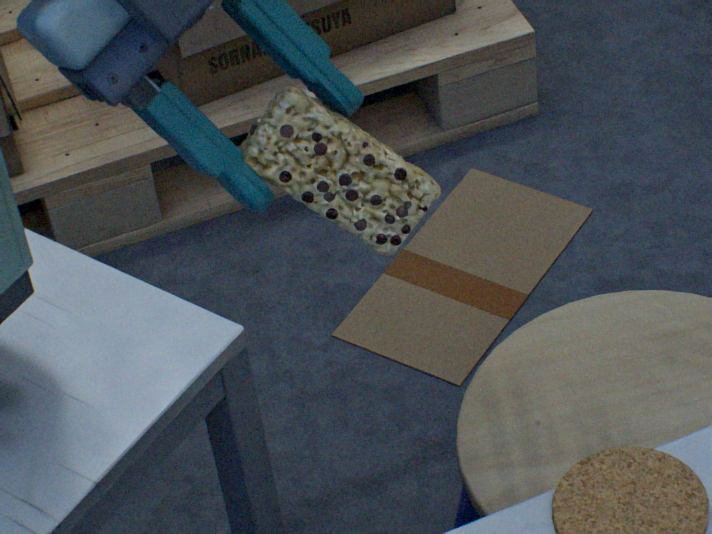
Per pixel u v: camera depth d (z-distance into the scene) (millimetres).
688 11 2721
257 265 2411
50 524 1233
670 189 2449
